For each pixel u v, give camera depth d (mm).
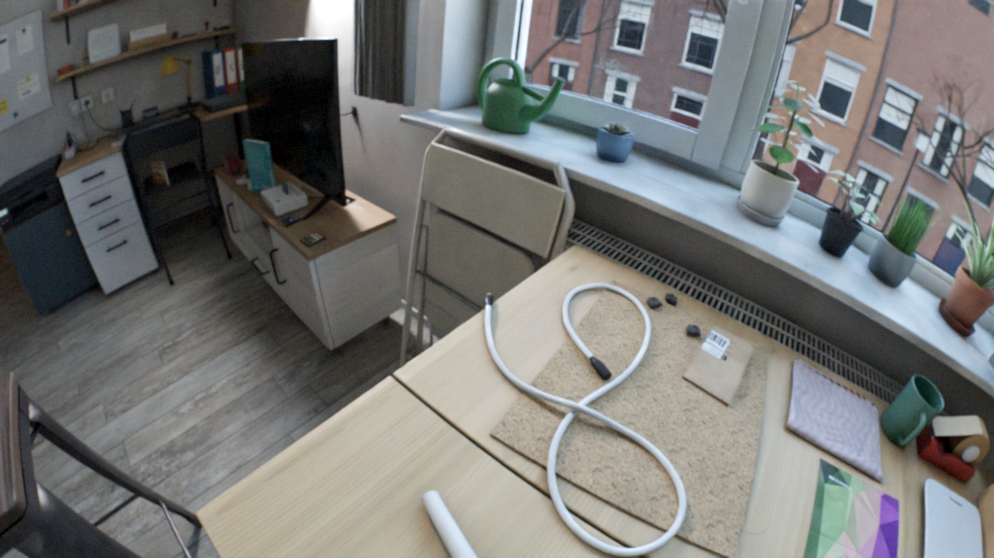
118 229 1341
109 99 1332
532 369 504
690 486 375
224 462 962
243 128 2193
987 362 386
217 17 1657
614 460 400
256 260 1533
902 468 369
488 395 463
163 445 934
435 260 1042
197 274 1662
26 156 985
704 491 369
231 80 1745
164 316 1392
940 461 351
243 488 314
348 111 1346
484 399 457
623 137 791
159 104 1629
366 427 404
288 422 1137
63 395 905
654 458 404
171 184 1490
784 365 547
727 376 505
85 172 1087
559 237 790
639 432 433
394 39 942
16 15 561
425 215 1308
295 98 1140
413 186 1285
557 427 431
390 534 312
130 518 697
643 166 841
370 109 1260
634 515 350
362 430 400
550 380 488
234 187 1390
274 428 1107
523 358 518
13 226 870
